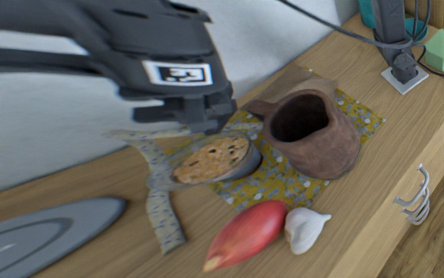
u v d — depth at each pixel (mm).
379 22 443
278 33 595
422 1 706
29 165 504
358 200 455
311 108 428
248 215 380
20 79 452
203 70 331
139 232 452
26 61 313
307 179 476
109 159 517
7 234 463
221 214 450
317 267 400
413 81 606
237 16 515
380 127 542
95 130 504
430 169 772
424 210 867
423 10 730
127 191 486
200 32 315
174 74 321
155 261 431
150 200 464
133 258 437
